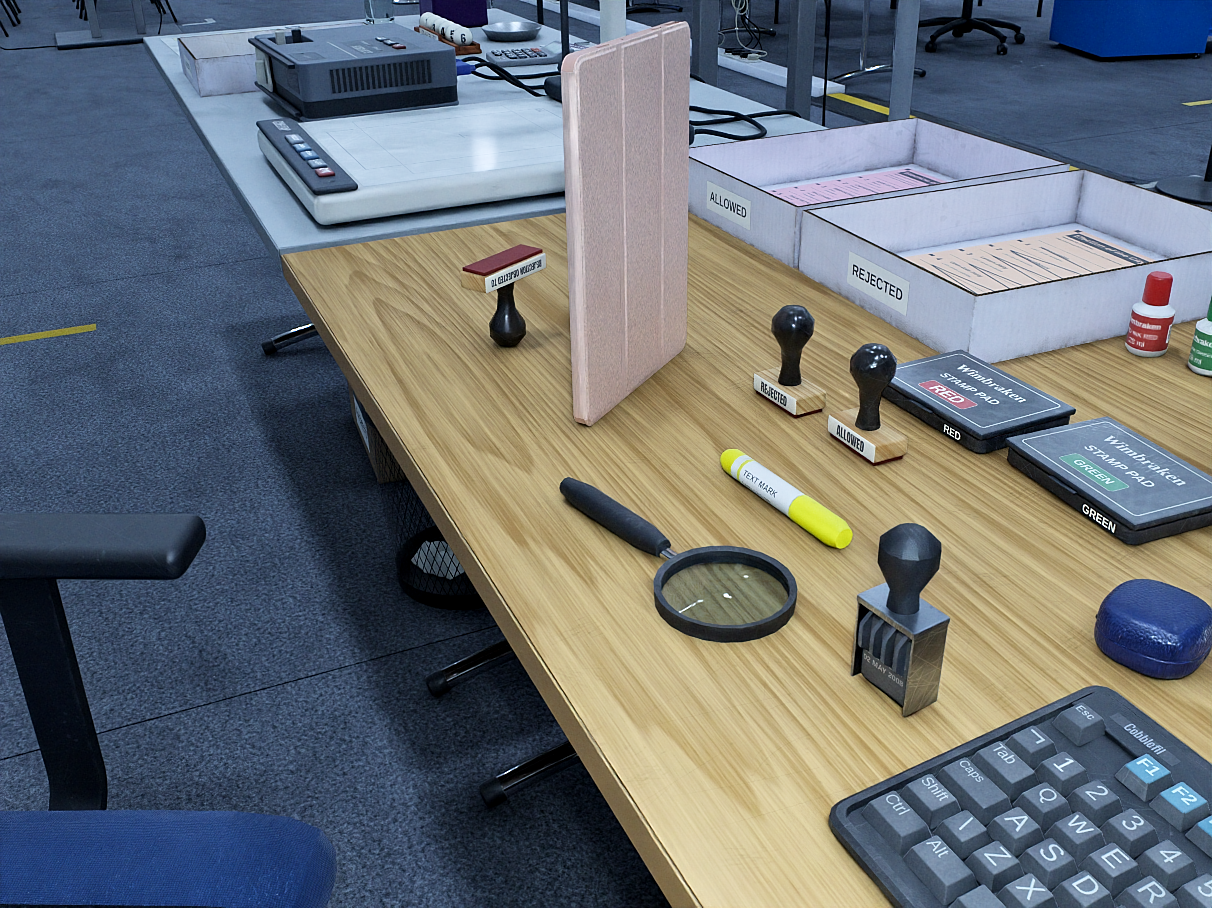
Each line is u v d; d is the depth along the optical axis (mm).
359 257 1203
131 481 2288
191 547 878
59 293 3228
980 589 670
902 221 1162
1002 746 521
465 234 1264
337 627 1860
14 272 3391
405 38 1816
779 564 678
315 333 2836
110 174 4339
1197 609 597
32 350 2876
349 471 2308
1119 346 971
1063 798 493
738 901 480
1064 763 509
